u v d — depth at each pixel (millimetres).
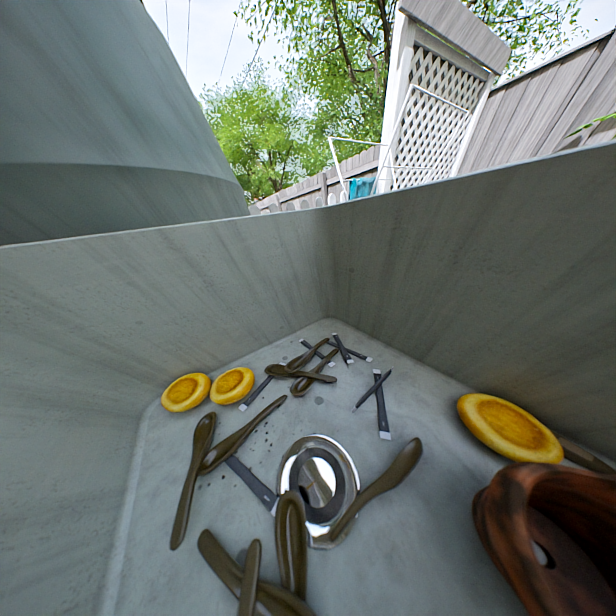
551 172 99
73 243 147
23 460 138
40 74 143
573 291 116
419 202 156
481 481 150
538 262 121
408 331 253
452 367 226
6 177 155
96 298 174
